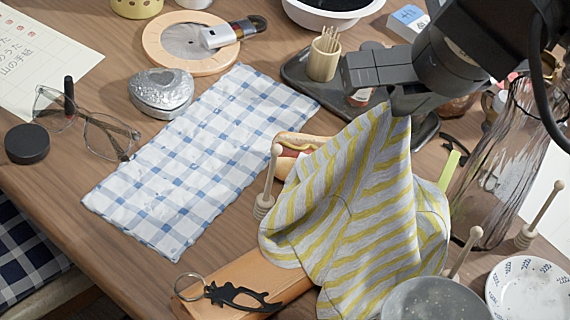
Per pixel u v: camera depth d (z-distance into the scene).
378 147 0.629
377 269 0.663
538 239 0.801
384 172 0.609
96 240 0.724
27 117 0.835
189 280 0.706
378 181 0.614
